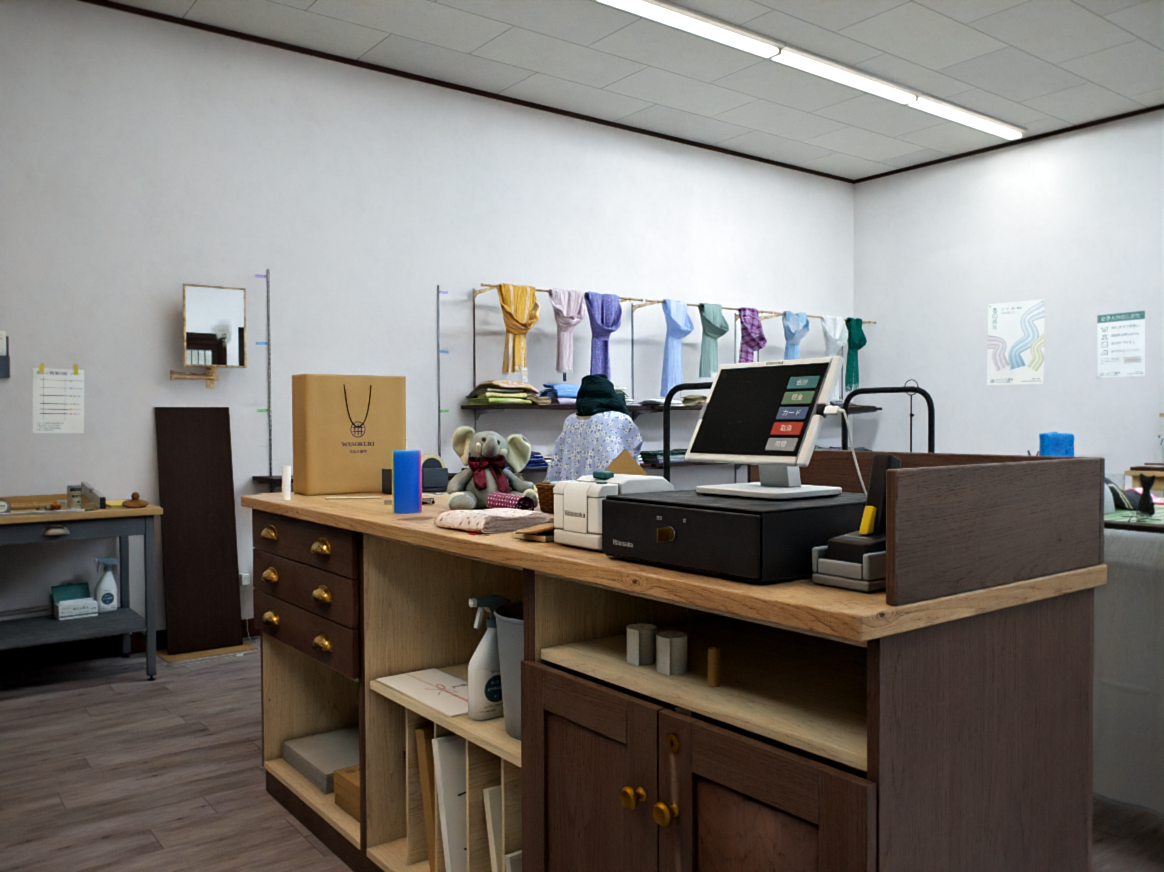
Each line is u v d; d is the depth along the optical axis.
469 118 5.657
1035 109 6.093
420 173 5.468
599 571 1.434
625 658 1.601
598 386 4.157
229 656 4.507
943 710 1.178
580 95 5.790
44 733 3.403
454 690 2.155
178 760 3.125
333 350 5.170
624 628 1.791
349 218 5.212
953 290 7.182
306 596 2.481
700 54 5.149
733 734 1.272
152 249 4.604
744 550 1.250
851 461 1.758
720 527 1.284
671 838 1.361
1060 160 6.523
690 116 6.201
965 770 1.211
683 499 1.413
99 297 4.467
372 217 5.293
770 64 5.299
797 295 7.480
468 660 2.418
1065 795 1.373
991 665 1.244
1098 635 2.388
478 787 1.958
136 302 4.565
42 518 3.798
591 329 5.908
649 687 1.441
